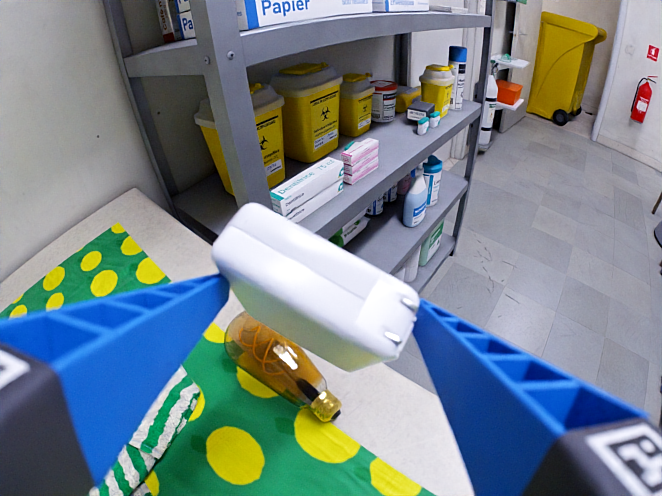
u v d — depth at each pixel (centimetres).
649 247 159.3
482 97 111.9
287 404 29.3
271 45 35.4
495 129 292.9
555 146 267.1
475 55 187.3
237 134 37.9
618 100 237.6
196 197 73.2
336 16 45.8
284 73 68.9
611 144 269.3
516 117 301.3
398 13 52.3
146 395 6.3
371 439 26.4
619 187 213.4
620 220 181.4
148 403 6.4
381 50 113.4
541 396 5.3
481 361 6.6
